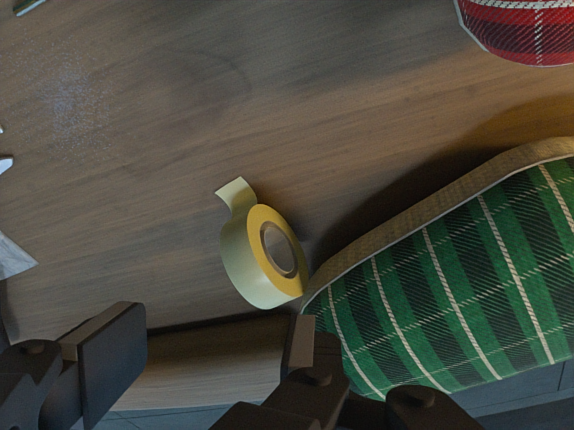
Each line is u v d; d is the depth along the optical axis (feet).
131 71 0.663
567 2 0.392
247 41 0.631
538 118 0.704
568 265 0.570
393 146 0.751
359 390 0.767
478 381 0.757
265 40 0.630
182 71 0.664
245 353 0.998
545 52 0.450
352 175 0.795
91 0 0.587
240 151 0.763
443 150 0.754
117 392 0.364
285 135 0.741
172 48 0.638
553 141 0.635
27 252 0.952
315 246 0.919
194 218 0.871
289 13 0.603
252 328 1.045
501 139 0.735
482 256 0.613
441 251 0.649
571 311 0.607
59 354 0.285
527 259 0.585
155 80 0.673
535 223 0.574
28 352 0.276
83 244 0.929
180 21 0.611
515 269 0.594
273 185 0.813
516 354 0.682
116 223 0.884
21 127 0.729
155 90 0.685
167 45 0.635
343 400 0.250
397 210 0.850
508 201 0.601
